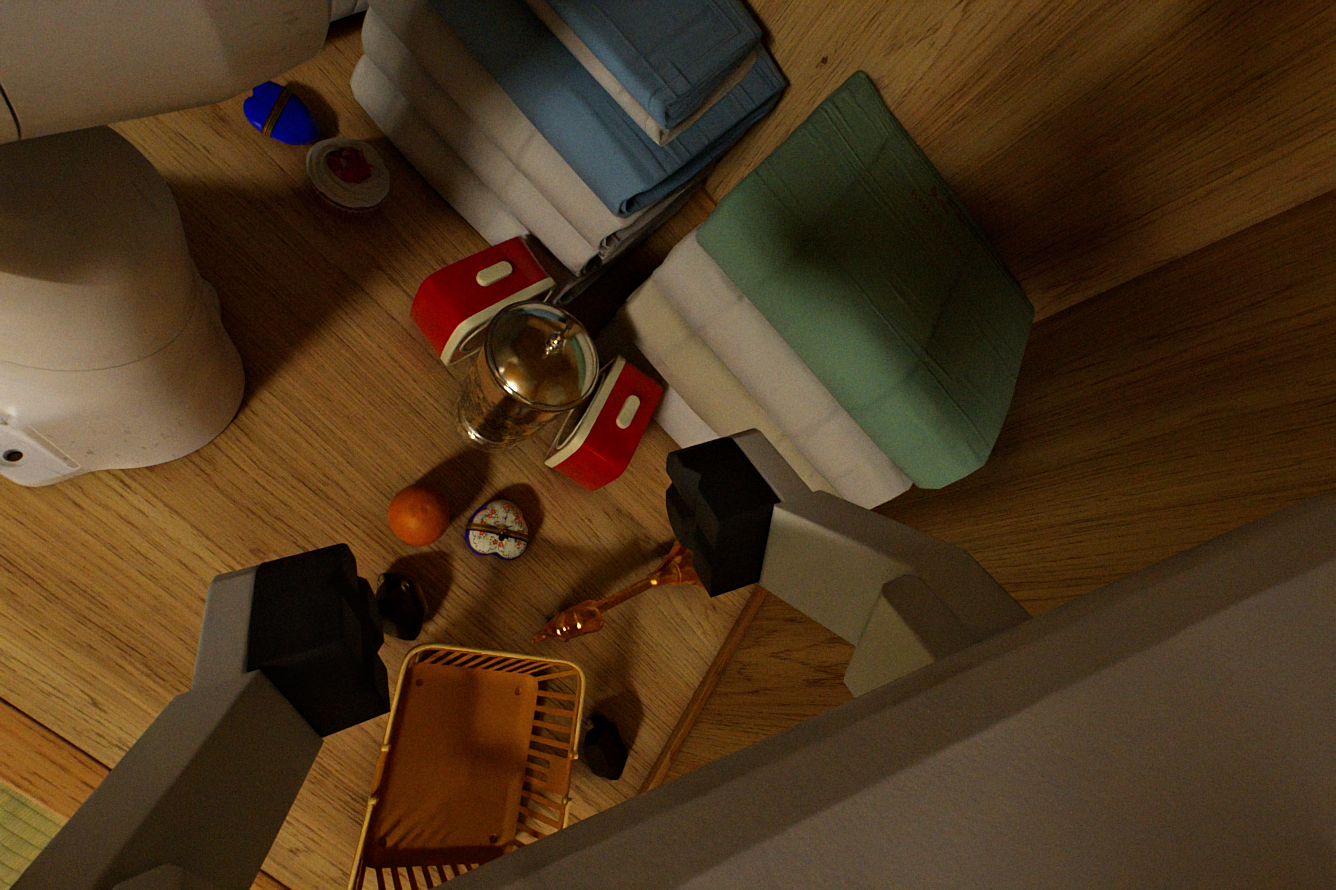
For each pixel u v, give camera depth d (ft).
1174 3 1.589
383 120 1.914
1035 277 2.190
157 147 1.640
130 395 1.200
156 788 0.177
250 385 1.598
